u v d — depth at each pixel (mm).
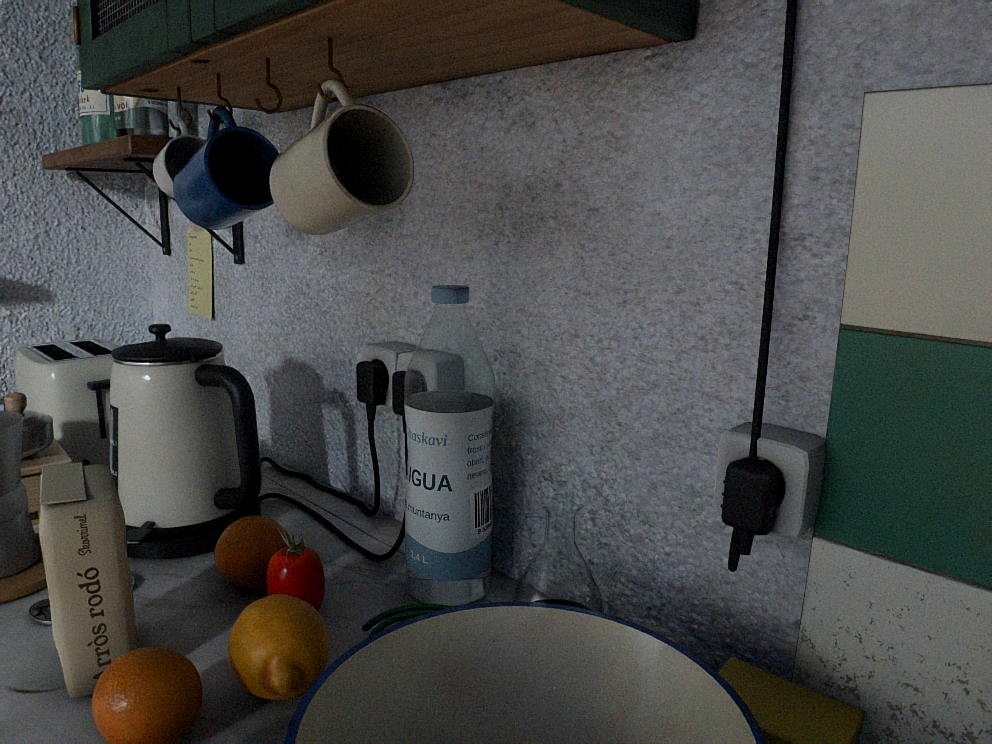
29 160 1182
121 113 1019
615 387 611
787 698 487
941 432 426
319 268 921
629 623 500
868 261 442
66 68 1197
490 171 680
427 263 764
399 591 700
